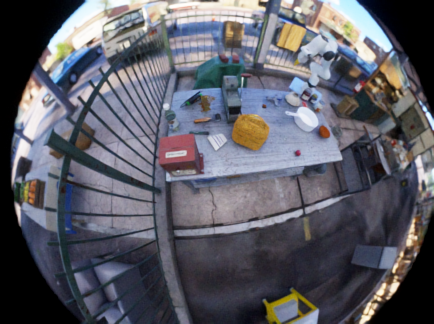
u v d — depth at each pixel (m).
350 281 0.954
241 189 1.488
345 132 2.016
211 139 0.781
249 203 1.438
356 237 1.272
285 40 1.502
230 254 1.226
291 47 1.639
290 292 1.027
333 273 1.079
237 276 1.130
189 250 1.211
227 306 0.960
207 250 1.227
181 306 0.834
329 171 1.653
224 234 1.304
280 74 2.292
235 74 1.682
